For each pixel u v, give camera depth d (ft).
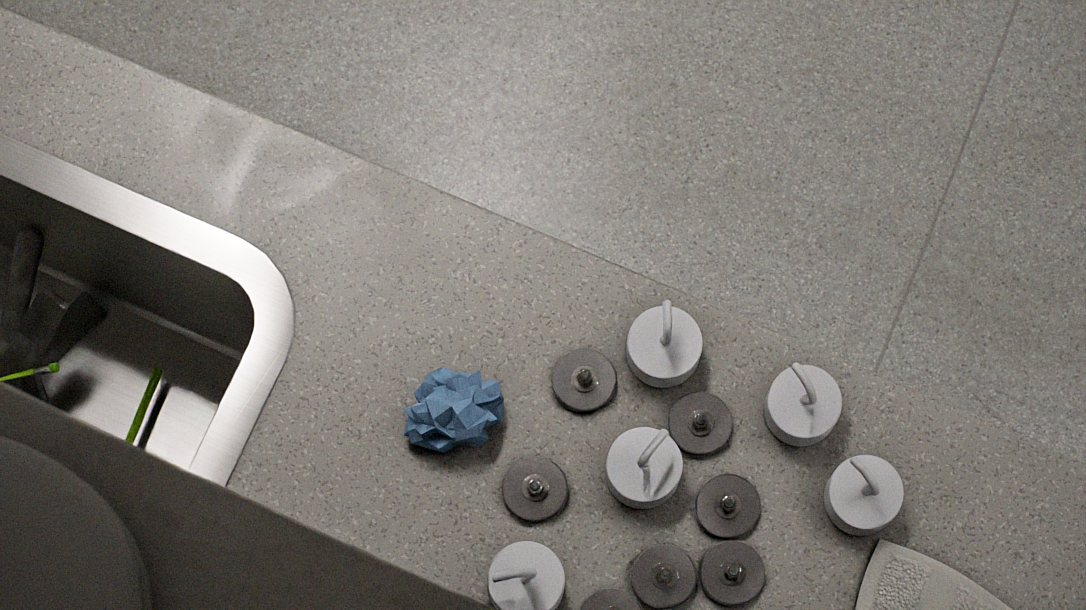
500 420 4.359
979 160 7.799
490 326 4.463
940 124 7.844
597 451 4.379
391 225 4.532
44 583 1.658
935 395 7.519
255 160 4.579
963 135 7.830
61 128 4.604
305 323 4.464
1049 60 7.928
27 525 1.674
